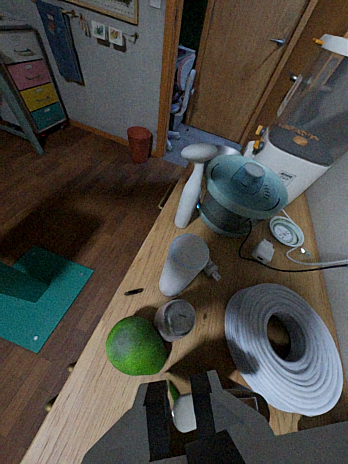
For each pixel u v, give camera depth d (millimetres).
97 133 1892
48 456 184
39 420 681
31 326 835
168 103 1456
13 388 717
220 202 324
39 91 1434
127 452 59
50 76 1482
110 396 218
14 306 868
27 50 1233
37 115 1491
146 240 360
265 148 427
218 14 1603
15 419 672
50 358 791
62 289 952
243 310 261
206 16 1626
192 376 84
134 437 63
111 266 1089
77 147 1716
